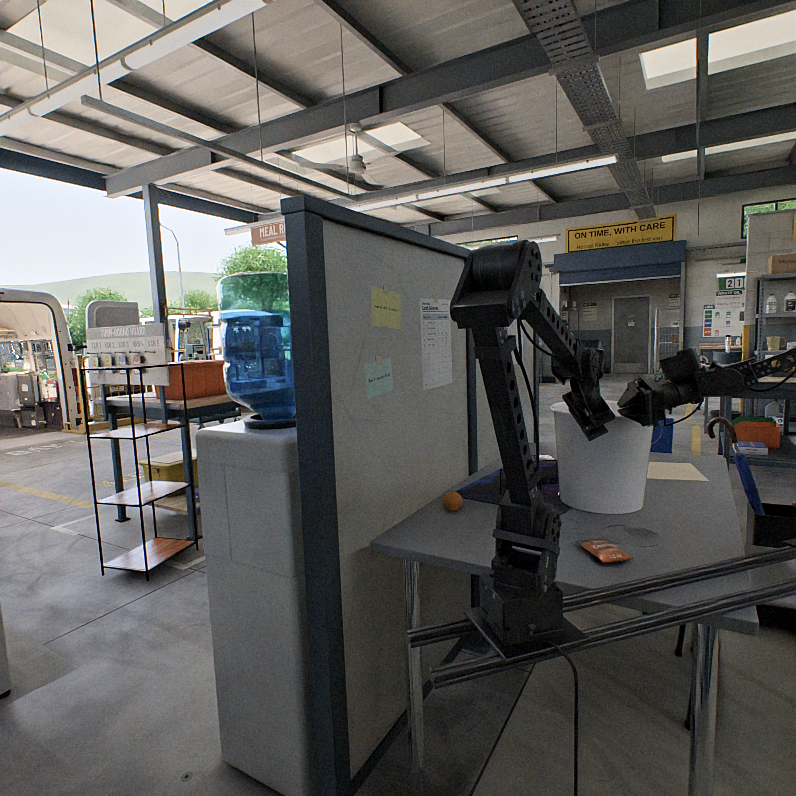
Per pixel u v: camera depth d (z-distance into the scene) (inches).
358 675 50.97
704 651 35.63
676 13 169.23
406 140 318.79
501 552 31.33
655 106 272.62
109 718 65.47
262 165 149.16
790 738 58.49
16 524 139.66
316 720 47.63
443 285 65.35
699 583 37.22
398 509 56.97
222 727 56.44
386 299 53.49
